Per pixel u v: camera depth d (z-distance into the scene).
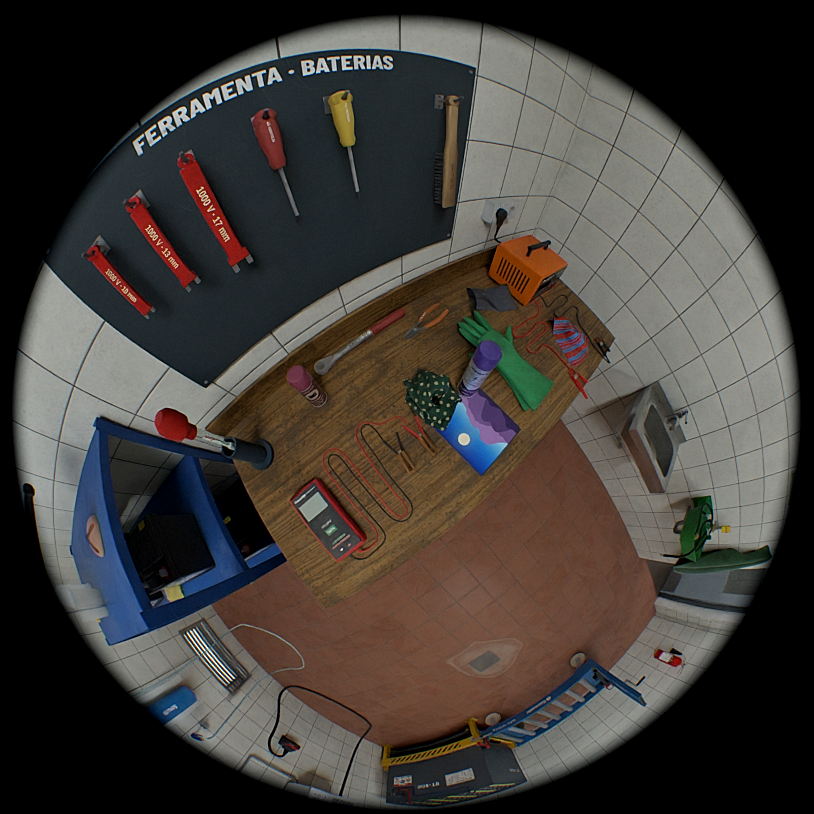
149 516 0.271
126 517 0.349
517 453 0.581
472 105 0.157
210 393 0.451
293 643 1.003
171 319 0.237
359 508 0.541
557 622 1.037
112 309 0.114
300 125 0.118
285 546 0.503
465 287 0.747
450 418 0.598
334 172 0.232
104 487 0.137
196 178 0.087
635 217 0.326
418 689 0.886
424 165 0.294
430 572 1.231
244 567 0.416
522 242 0.620
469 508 0.541
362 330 0.687
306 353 0.597
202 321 0.298
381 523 0.531
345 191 0.280
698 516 0.396
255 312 0.383
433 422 0.585
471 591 1.182
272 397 0.624
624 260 0.507
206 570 0.374
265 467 0.553
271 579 1.172
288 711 0.536
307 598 1.148
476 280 0.761
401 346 0.670
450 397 0.590
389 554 0.508
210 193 0.122
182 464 0.478
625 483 1.122
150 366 0.258
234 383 0.498
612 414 1.034
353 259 0.443
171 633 0.430
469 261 0.704
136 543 0.226
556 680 0.772
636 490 1.029
